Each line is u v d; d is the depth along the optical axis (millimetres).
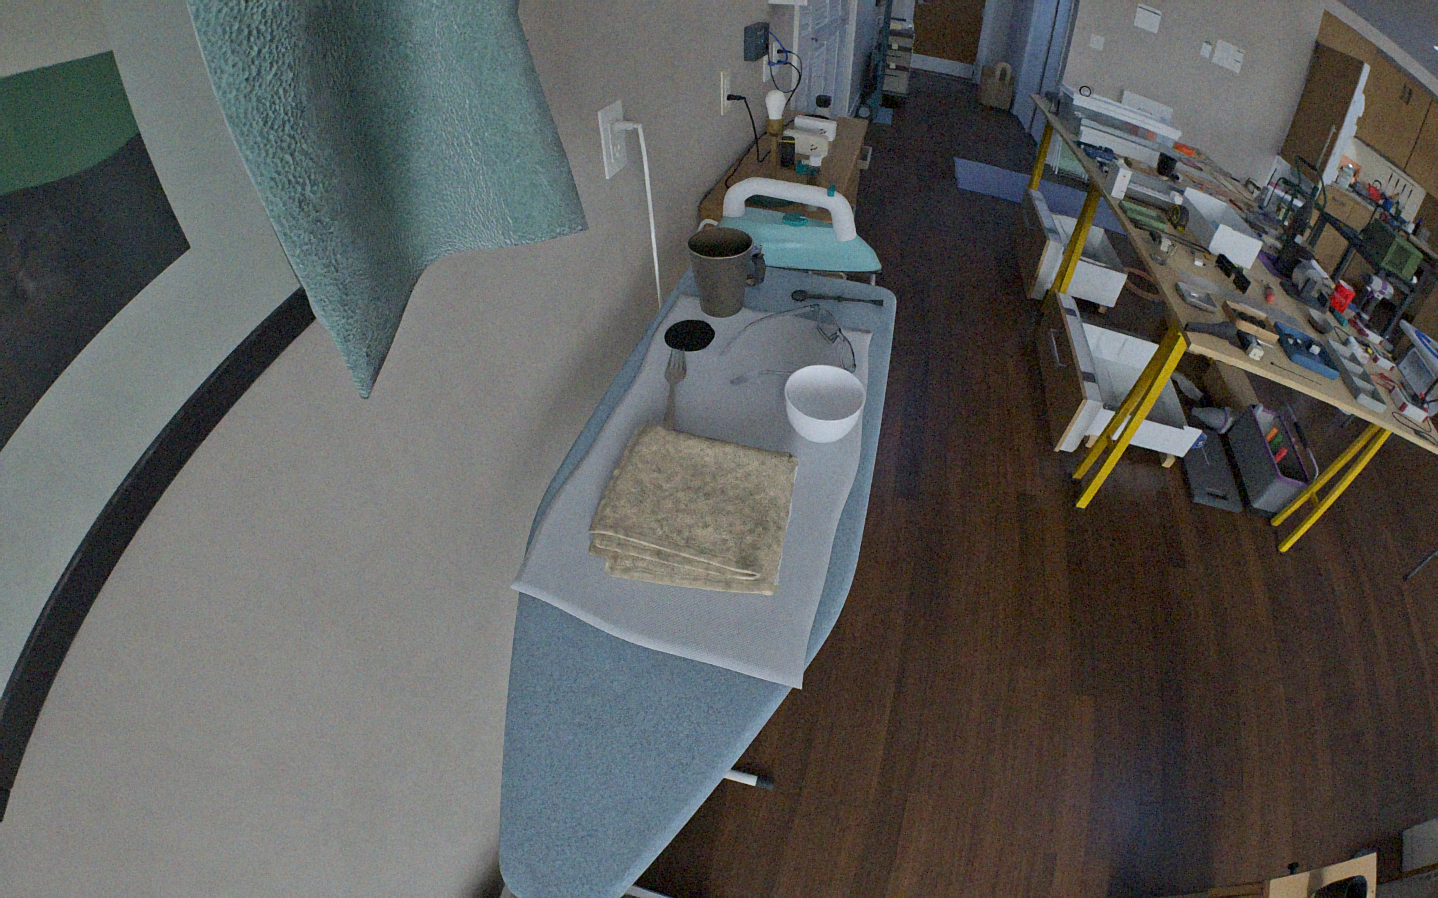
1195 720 1093
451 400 574
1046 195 3326
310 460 388
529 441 763
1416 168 2162
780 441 621
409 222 244
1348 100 1825
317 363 378
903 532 1555
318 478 400
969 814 1026
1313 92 2199
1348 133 2008
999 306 2331
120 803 166
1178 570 1422
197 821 236
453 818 658
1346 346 966
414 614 560
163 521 244
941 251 2643
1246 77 2540
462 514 634
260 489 336
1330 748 909
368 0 156
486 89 193
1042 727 1152
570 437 887
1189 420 1875
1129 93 3096
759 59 1377
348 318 196
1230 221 1314
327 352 386
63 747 131
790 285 831
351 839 434
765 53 1305
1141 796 985
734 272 707
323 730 412
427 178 230
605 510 540
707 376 691
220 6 78
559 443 854
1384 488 1586
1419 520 1429
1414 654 1007
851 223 827
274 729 347
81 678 161
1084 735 1122
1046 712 1177
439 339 531
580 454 608
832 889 931
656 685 440
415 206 239
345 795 435
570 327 807
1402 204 2638
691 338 729
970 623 1360
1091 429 1737
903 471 1703
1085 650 1281
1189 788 968
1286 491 1407
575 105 644
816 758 1141
